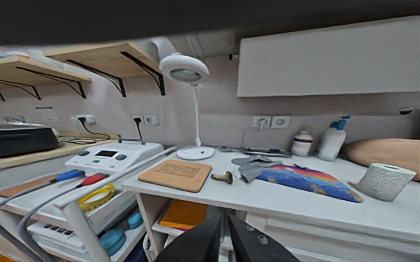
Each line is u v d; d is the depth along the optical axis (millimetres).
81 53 346
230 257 378
